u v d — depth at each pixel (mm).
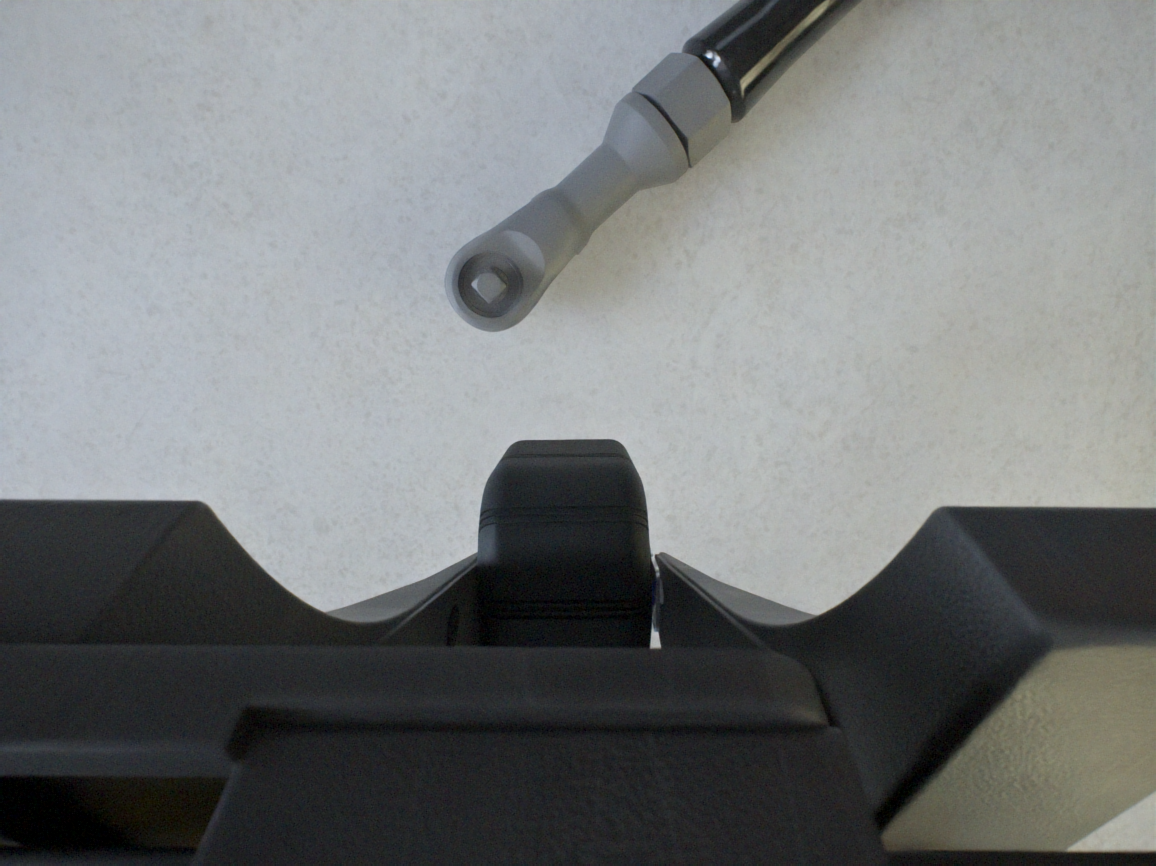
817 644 58
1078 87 259
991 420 293
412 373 273
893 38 251
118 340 262
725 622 86
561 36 244
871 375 284
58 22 233
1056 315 282
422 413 277
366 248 259
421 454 282
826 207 265
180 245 255
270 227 255
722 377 281
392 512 288
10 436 270
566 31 244
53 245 252
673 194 260
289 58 241
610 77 248
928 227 270
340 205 254
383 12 238
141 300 259
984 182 266
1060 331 284
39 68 237
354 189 253
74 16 233
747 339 277
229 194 251
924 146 261
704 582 108
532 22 242
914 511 302
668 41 246
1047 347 286
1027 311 281
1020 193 268
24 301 257
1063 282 279
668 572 126
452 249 261
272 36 238
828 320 277
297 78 242
